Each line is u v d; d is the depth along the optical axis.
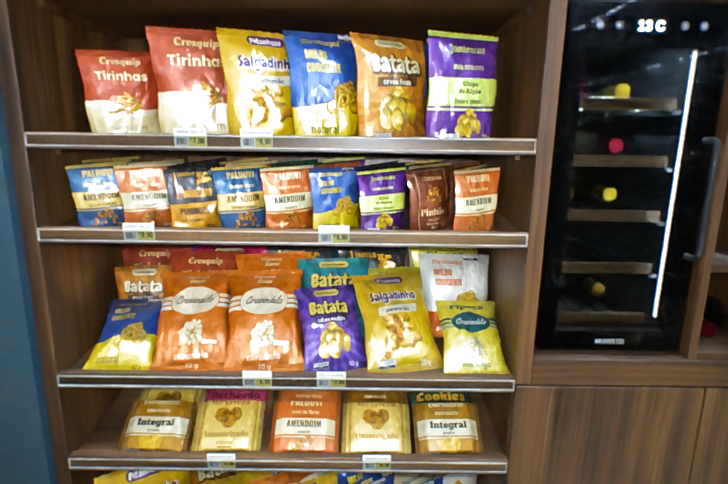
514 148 0.840
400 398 1.100
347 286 1.066
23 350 0.896
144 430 1.002
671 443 0.965
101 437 1.036
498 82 1.077
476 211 0.896
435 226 0.912
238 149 0.831
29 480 0.956
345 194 0.897
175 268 1.094
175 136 0.830
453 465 0.977
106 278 1.108
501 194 1.044
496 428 1.059
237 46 0.836
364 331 1.068
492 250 1.109
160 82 0.837
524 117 0.904
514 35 0.969
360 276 1.080
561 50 0.803
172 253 1.106
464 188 0.878
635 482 0.984
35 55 0.857
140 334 0.999
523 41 0.914
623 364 0.927
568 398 0.943
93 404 1.060
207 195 0.900
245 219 0.901
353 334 0.998
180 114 0.854
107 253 1.111
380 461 0.968
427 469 0.977
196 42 0.852
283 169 0.885
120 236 0.872
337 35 0.873
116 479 1.027
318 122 0.856
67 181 0.956
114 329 1.001
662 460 0.973
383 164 0.965
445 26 1.024
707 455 0.971
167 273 1.076
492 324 1.024
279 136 0.834
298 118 0.852
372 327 0.997
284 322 0.995
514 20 0.932
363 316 1.023
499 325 1.047
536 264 0.883
